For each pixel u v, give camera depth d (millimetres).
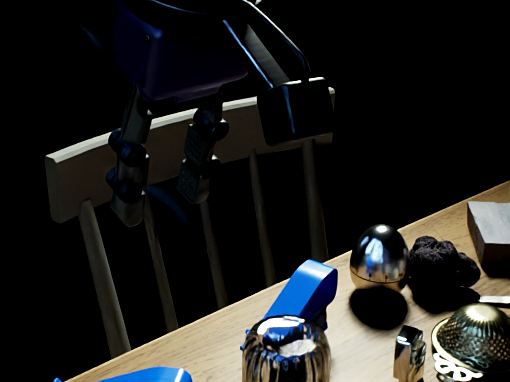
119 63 398
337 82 1499
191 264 1588
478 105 1687
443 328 738
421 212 1722
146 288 2210
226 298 1033
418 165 1661
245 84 2007
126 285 2223
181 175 479
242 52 355
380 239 776
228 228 1478
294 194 1522
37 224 2545
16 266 2313
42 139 3190
